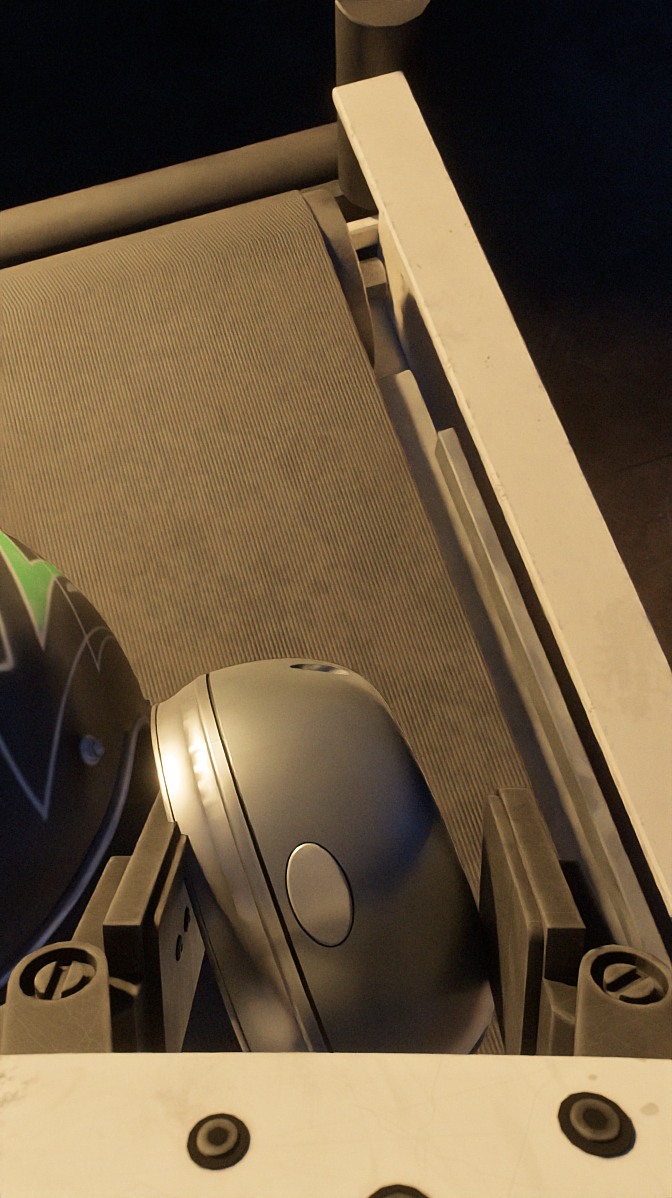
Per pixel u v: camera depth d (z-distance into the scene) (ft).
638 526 5.330
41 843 1.146
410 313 2.691
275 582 1.980
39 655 1.224
